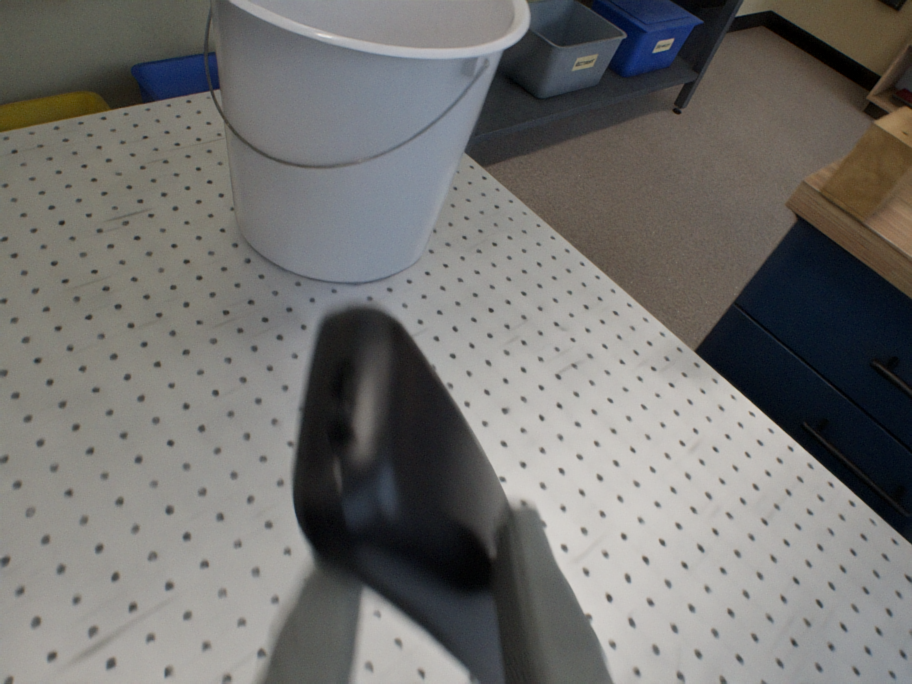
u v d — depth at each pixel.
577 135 2.577
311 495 0.098
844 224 0.760
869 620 0.557
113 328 0.563
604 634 0.494
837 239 0.773
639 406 0.653
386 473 0.103
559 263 0.767
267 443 0.529
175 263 0.627
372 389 0.109
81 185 0.663
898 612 0.569
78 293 0.578
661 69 2.702
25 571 0.426
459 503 0.129
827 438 0.919
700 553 0.560
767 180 2.728
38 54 1.481
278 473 0.515
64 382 0.520
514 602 0.116
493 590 0.140
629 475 0.596
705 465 0.625
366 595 0.471
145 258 0.622
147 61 1.667
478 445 0.153
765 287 0.902
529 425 0.605
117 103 1.691
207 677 0.413
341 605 0.102
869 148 0.706
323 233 0.605
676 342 0.728
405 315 0.656
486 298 0.700
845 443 0.901
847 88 3.712
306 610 0.100
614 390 0.659
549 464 0.582
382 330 0.118
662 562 0.546
